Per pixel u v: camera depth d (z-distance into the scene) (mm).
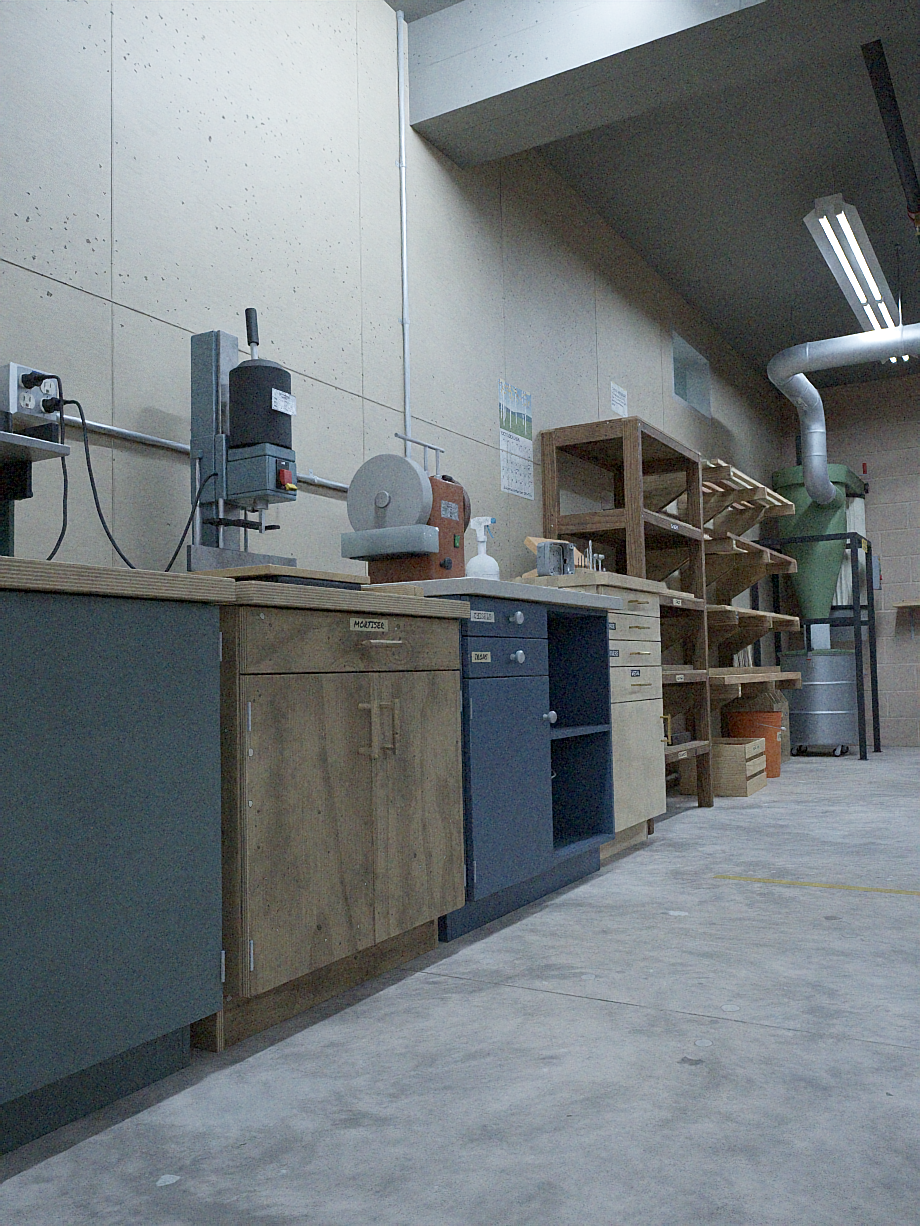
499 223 3872
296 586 1783
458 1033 1765
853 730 6777
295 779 1793
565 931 2434
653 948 2270
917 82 3754
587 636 3201
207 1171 1293
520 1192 1223
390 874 2036
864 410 7731
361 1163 1305
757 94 3809
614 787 3263
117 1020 1431
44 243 2062
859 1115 1411
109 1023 1418
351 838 1928
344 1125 1415
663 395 5510
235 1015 1740
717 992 1955
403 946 2196
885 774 5664
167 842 1527
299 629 1823
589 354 4605
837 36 2908
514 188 4002
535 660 2664
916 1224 1135
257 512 2588
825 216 4321
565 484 4299
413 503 2567
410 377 3260
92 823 1410
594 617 3191
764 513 6088
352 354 2986
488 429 3712
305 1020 1849
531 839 2593
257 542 2583
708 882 2948
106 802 1432
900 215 4870
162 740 1528
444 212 3505
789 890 2820
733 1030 1750
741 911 2592
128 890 1459
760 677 5209
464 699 2359
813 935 2348
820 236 4485
